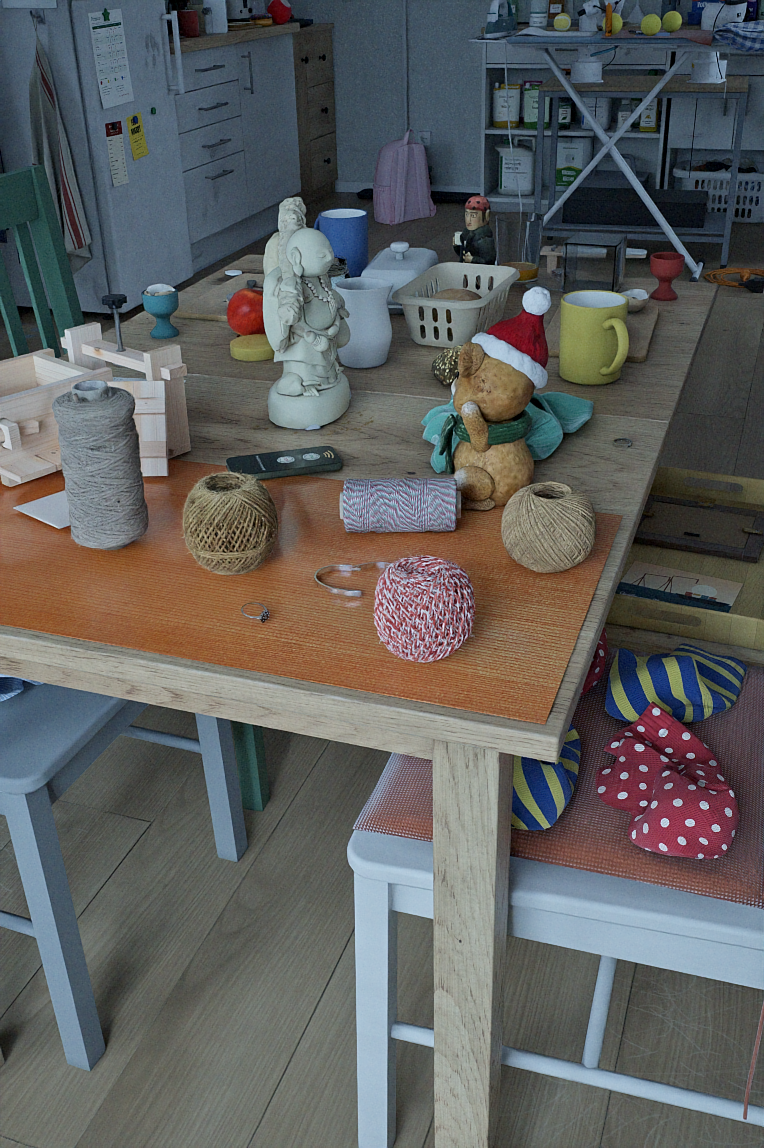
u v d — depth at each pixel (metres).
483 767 0.893
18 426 1.133
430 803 1.101
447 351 1.391
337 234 1.794
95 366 1.255
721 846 1.007
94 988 1.527
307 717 0.954
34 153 3.919
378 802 1.118
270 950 1.578
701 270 4.719
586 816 1.069
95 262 4.155
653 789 1.056
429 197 5.723
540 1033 1.448
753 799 1.096
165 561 0.998
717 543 1.600
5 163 4.090
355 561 0.989
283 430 1.264
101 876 1.712
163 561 0.998
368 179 6.328
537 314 1.034
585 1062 1.170
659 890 1.042
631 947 1.056
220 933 1.608
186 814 1.830
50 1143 1.330
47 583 0.968
